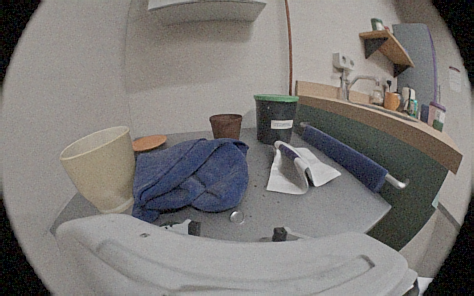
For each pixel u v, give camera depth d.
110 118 0.334
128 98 0.432
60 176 0.121
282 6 0.372
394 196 0.139
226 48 0.430
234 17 0.358
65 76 0.120
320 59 0.483
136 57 0.377
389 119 0.160
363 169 0.199
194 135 0.484
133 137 0.486
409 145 0.115
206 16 0.336
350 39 0.445
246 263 0.051
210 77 0.464
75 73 0.152
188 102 0.486
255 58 0.458
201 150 0.222
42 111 0.071
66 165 0.080
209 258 0.053
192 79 0.456
